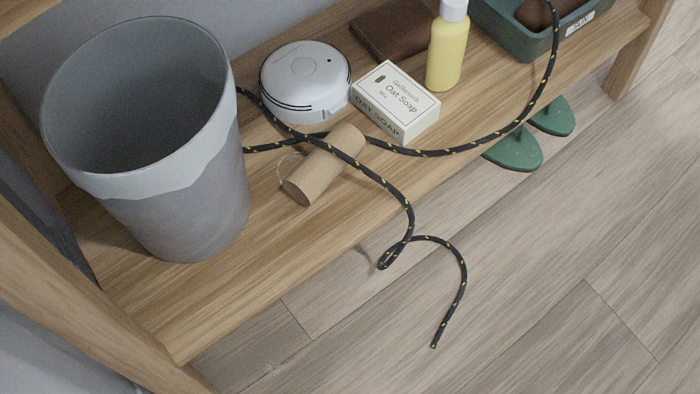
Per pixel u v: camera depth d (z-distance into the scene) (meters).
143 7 0.636
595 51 0.769
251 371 0.781
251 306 0.611
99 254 0.644
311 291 0.835
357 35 0.777
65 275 0.349
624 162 0.920
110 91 0.568
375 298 0.827
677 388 0.734
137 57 0.557
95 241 0.652
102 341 0.426
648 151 0.930
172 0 0.657
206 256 0.628
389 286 0.835
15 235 0.285
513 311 0.809
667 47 1.048
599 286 0.819
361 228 0.650
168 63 0.571
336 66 0.711
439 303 0.820
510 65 0.757
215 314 0.607
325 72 0.705
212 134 0.465
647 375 0.749
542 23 0.741
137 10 0.633
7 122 0.553
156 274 0.631
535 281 0.829
